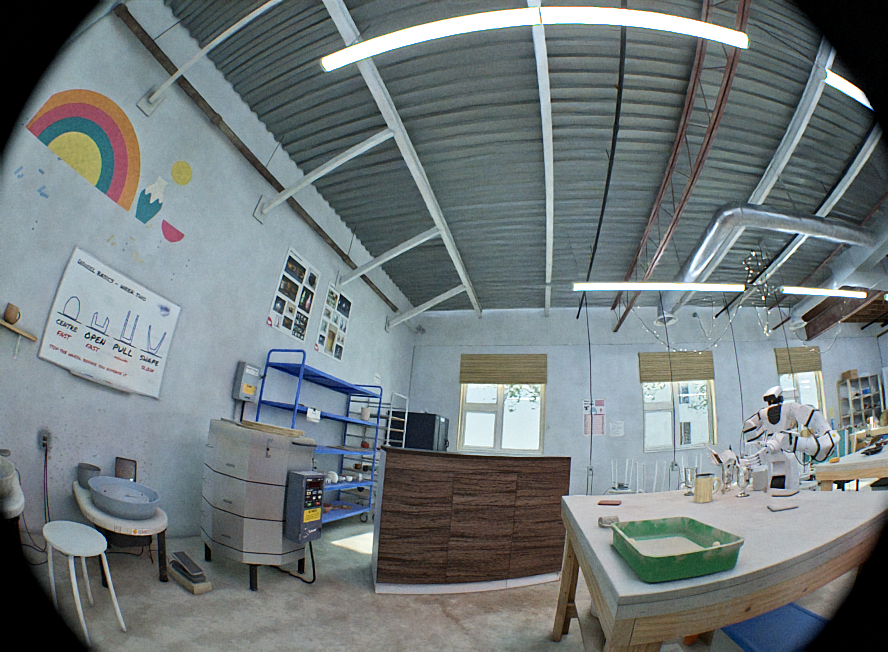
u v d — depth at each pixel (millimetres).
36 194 673
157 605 763
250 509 1498
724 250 3415
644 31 1407
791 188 2178
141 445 1512
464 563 1924
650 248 4053
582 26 1533
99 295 1254
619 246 4093
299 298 3367
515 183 3348
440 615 1502
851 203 1725
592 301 5784
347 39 1688
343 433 4139
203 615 887
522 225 4030
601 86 2015
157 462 1616
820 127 1279
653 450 4917
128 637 436
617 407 5278
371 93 2353
